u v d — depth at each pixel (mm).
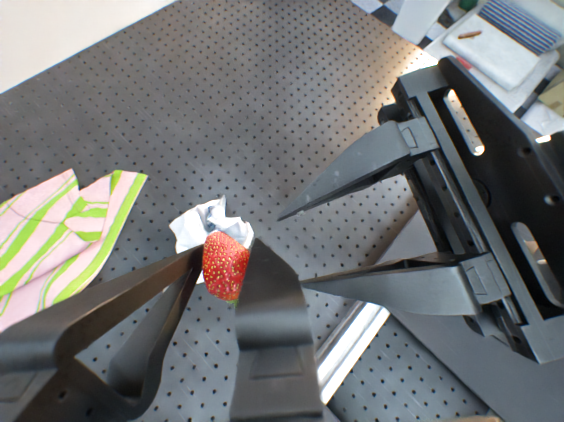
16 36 398
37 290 335
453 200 98
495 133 90
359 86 507
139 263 361
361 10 581
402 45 554
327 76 507
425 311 84
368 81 511
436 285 84
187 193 401
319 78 503
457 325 324
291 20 552
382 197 435
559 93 1534
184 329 338
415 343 356
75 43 463
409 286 88
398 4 1975
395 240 356
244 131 448
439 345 315
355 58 529
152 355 81
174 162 417
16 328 54
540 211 83
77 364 55
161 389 314
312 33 544
